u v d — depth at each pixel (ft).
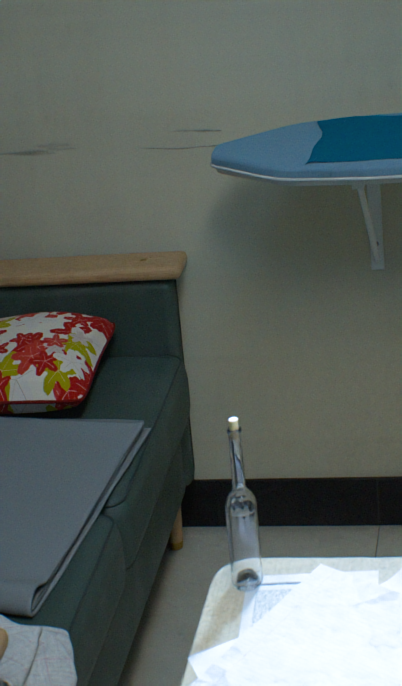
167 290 10.630
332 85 10.280
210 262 10.882
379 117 10.051
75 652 7.868
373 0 10.037
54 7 10.503
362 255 10.630
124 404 10.026
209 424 11.306
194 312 11.035
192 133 10.595
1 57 10.702
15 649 7.591
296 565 6.005
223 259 10.854
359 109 10.295
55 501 8.860
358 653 5.431
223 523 11.511
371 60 10.169
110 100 10.640
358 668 5.355
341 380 10.971
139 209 10.862
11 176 10.983
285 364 11.021
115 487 9.085
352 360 10.903
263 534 11.352
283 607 5.753
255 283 10.864
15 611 7.942
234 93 10.439
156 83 10.531
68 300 10.798
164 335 10.732
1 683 7.390
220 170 9.846
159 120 10.614
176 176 10.723
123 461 9.275
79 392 9.795
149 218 10.869
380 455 11.101
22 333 10.255
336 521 11.307
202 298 10.986
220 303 10.970
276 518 11.403
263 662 5.462
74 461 9.264
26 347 10.082
